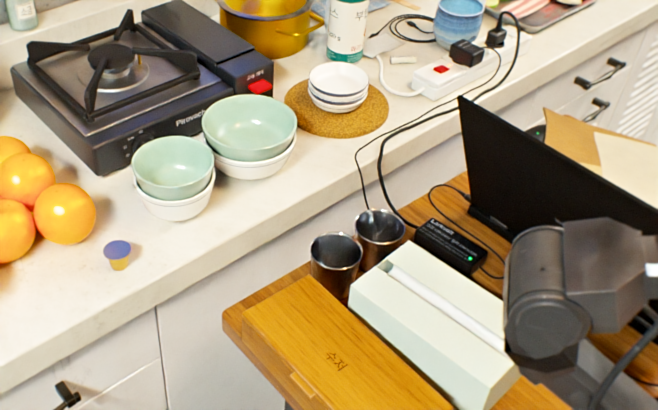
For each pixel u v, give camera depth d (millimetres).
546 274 559
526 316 558
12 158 974
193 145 1030
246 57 1201
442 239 1096
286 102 1241
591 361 626
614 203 843
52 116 1123
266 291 1051
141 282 941
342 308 952
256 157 1032
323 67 1242
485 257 1081
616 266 536
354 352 900
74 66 1198
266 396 1388
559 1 1549
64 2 1327
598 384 616
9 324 886
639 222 830
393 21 1481
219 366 1213
